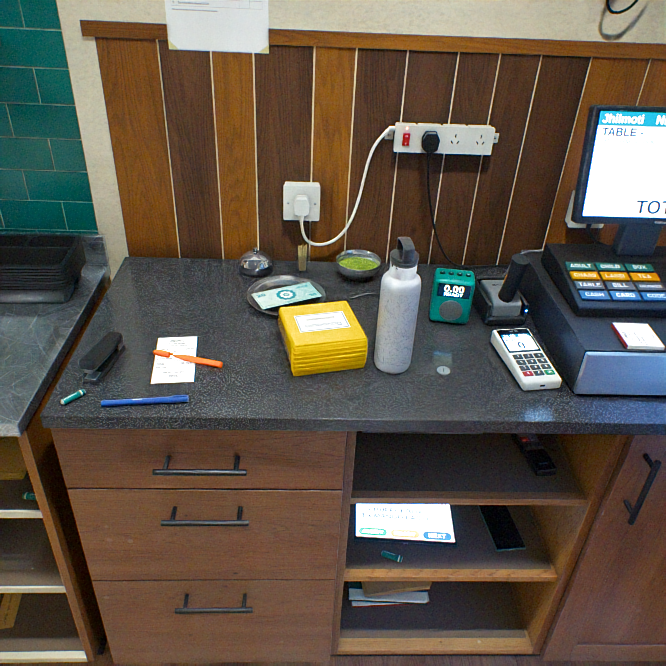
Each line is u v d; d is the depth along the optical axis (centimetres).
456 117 142.5
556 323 126.3
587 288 125.0
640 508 121.9
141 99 138.3
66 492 133.2
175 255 159.5
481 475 135.6
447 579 144.9
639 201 124.7
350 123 142.5
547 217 156.8
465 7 130.4
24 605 164.4
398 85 138.2
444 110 141.5
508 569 146.6
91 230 155.2
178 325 132.4
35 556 146.5
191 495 122.4
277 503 124.4
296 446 116.0
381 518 156.3
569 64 137.0
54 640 157.0
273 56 134.2
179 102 138.9
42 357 124.4
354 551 148.8
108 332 122.6
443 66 136.4
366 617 165.4
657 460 115.9
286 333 121.5
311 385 117.4
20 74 134.9
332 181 149.9
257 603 142.6
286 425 110.4
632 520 123.7
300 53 134.1
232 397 113.6
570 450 139.8
